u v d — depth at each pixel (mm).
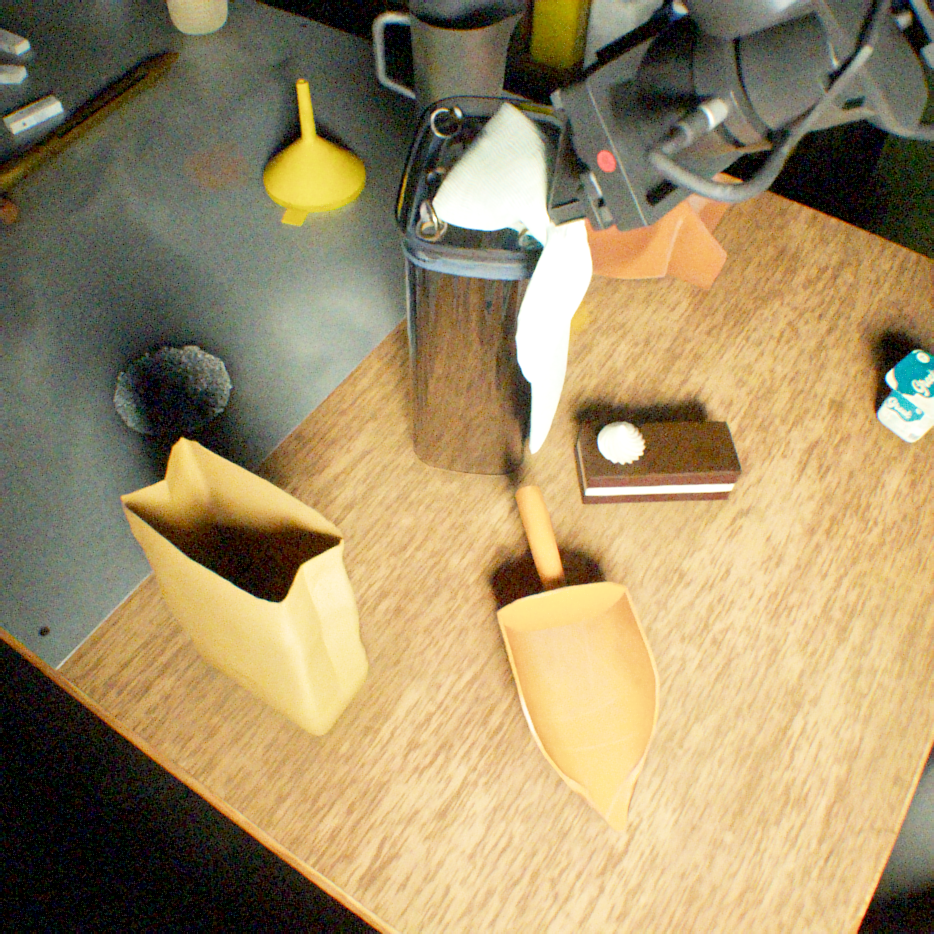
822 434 748
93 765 1400
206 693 610
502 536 686
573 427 750
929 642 636
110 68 1072
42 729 1433
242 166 955
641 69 384
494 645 633
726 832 559
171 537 523
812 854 550
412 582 662
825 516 700
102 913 1269
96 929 1255
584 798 569
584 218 481
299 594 455
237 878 1305
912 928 1244
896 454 736
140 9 1161
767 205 926
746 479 720
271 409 758
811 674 622
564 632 637
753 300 842
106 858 1317
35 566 667
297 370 785
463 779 578
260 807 566
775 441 743
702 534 689
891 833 556
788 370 790
